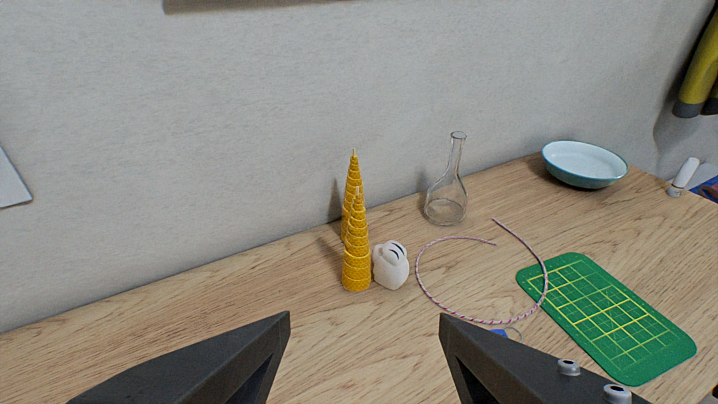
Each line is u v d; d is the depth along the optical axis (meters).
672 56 0.908
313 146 0.530
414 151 0.637
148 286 0.505
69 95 0.361
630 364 0.419
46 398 0.385
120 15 0.349
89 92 0.368
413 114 0.592
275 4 0.409
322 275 0.524
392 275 0.482
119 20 0.350
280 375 0.407
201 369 0.084
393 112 0.570
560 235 0.599
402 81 0.548
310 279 0.518
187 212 0.487
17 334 0.444
